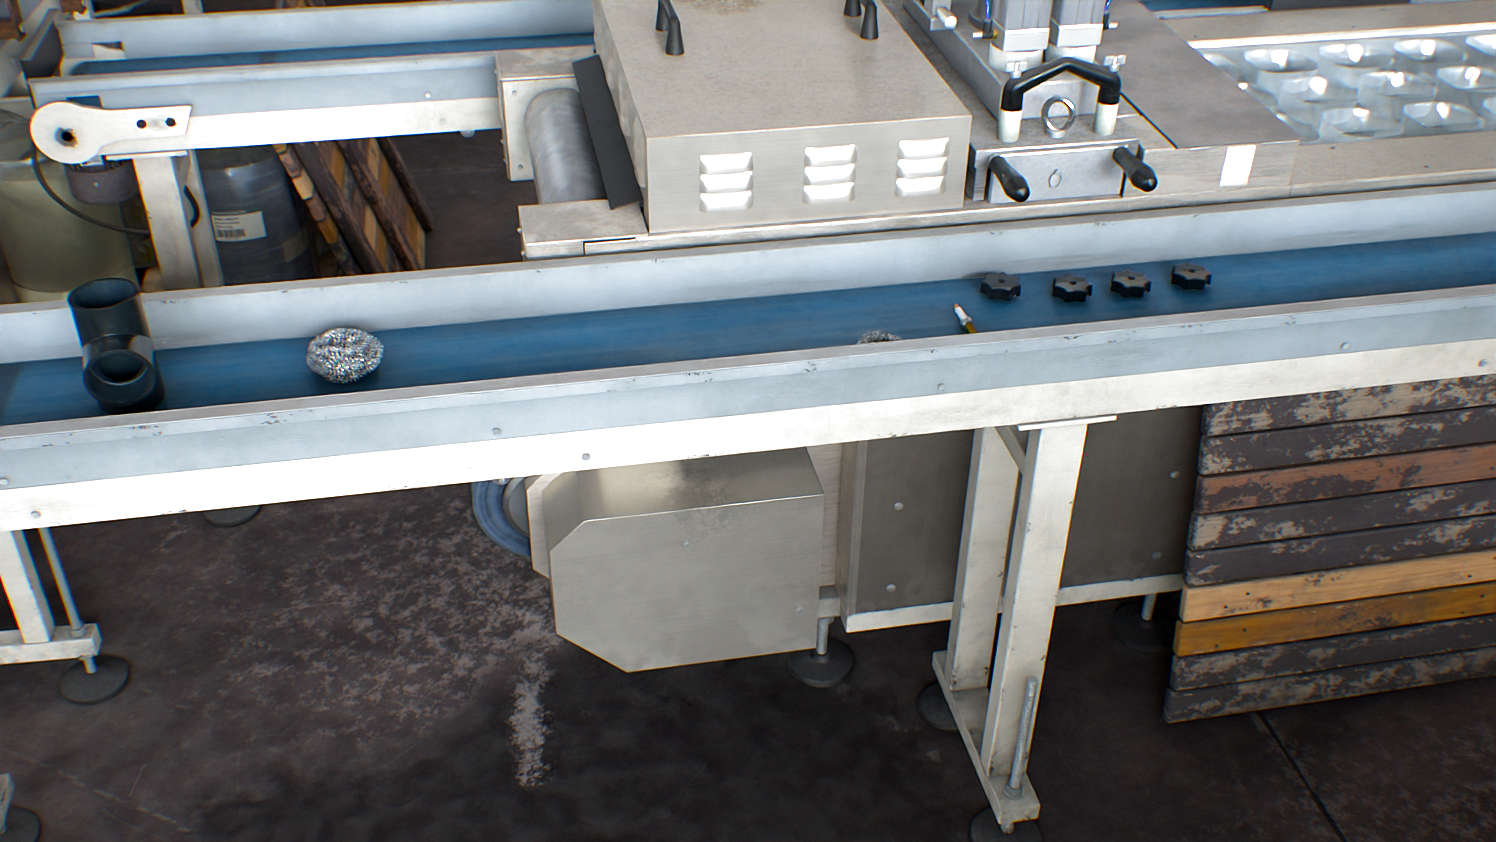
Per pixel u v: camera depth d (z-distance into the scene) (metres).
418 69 2.428
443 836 2.235
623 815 2.271
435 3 2.646
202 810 2.271
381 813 2.269
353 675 2.513
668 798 2.300
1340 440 2.247
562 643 2.583
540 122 2.267
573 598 2.145
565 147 2.162
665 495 2.117
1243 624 2.369
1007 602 2.027
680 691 2.490
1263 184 2.049
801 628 2.269
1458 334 1.874
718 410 1.719
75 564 2.743
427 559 2.765
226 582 2.706
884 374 1.736
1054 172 1.971
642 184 1.914
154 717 2.429
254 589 2.691
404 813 2.270
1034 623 2.028
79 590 2.683
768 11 2.227
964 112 1.918
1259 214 2.010
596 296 1.884
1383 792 2.325
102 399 1.629
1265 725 2.440
